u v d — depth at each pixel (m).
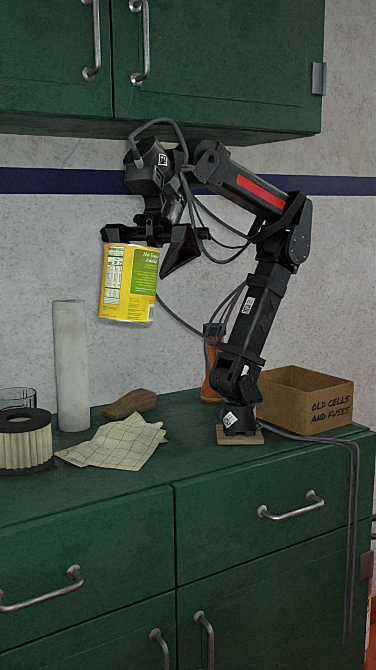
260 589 1.084
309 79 1.180
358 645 1.258
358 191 1.646
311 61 1.176
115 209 1.295
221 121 1.095
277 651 1.133
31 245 1.216
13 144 1.166
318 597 1.167
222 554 1.026
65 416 1.182
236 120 1.111
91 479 0.977
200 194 1.396
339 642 1.222
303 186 1.546
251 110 1.124
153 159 0.910
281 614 1.122
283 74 1.146
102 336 1.328
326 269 1.633
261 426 1.147
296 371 1.329
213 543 1.012
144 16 0.948
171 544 0.967
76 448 1.053
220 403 1.354
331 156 1.578
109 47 0.968
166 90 1.029
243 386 1.081
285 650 1.144
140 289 0.816
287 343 1.605
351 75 1.567
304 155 1.532
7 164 1.167
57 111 0.943
